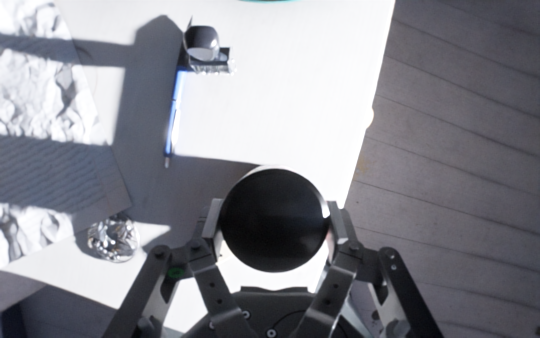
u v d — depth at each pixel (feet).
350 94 0.748
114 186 0.744
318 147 0.753
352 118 0.751
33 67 0.726
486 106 2.663
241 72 0.742
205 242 0.435
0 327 2.447
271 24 0.737
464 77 2.647
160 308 0.365
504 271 2.748
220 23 0.735
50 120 0.733
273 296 0.351
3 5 0.702
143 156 0.748
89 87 0.736
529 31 2.634
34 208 0.747
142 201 0.753
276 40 0.739
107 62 0.734
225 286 0.343
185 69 0.718
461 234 2.719
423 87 2.645
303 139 0.752
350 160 0.756
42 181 0.744
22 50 0.722
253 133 0.749
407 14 2.610
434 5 2.609
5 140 0.736
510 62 2.646
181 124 0.745
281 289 0.365
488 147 2.682
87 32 0.729
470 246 2.727
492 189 2.703
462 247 2.725
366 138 2.659
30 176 0.743
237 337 0.272
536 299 2.769
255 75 0.743
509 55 2.642
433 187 2.691
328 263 2.627
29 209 0.747
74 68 0.728
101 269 0.760
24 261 0.756
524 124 2.678
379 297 0.404
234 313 0.301
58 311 2.696
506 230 2.727
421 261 2.723
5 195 0.744
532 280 2.758
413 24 2.616
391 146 2.666
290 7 0.735
